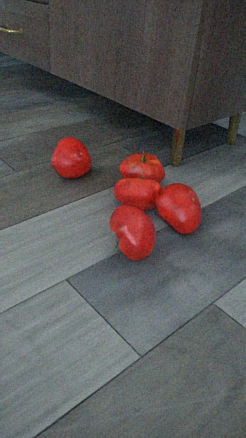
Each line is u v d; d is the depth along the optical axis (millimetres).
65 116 1188
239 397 456
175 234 718
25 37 1159
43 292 576
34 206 765
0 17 1239
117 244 659
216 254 677
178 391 458
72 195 808
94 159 954
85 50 955
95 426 417
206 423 427
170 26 729
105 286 595
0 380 454
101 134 1087
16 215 736
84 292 582
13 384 451
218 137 1127
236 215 786
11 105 1242
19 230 698
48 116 1179
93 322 536
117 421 423
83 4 901
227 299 590
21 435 403
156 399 448
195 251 681
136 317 548
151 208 754
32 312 543
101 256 654
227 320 554
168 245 690
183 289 601
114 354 495
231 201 830
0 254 641
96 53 927
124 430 415
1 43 1295
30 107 1237
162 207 683
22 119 1146
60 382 458
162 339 520
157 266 641
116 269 629
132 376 471
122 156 978
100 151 994
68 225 720
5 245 661
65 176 838
